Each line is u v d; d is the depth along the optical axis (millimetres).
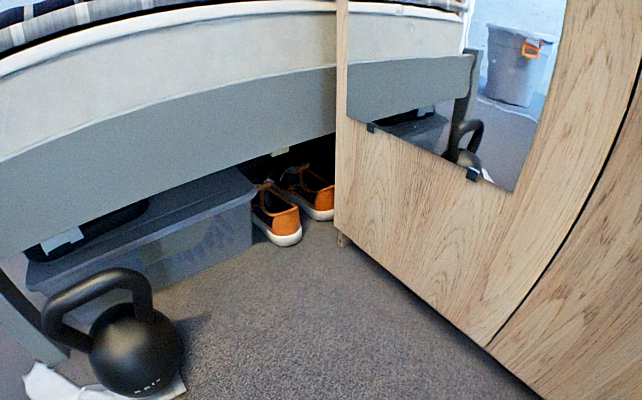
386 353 475
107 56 317
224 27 394
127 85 354
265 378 445
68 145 312
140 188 408
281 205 769
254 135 488
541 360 301
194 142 428
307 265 656
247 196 586
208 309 560
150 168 404
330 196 731
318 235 737
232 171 666
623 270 190
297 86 489
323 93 529
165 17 344
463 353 457
